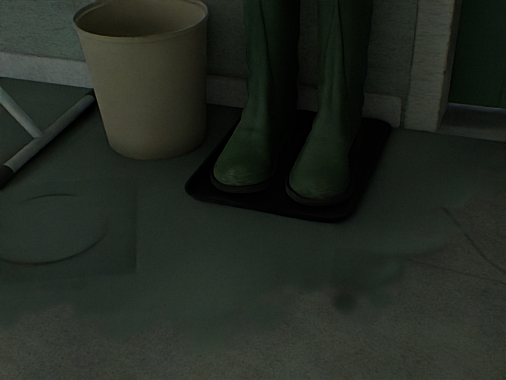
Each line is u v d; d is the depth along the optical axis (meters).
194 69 1.328
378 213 1.247
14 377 0.975
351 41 1.231
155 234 1.219
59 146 1.463
